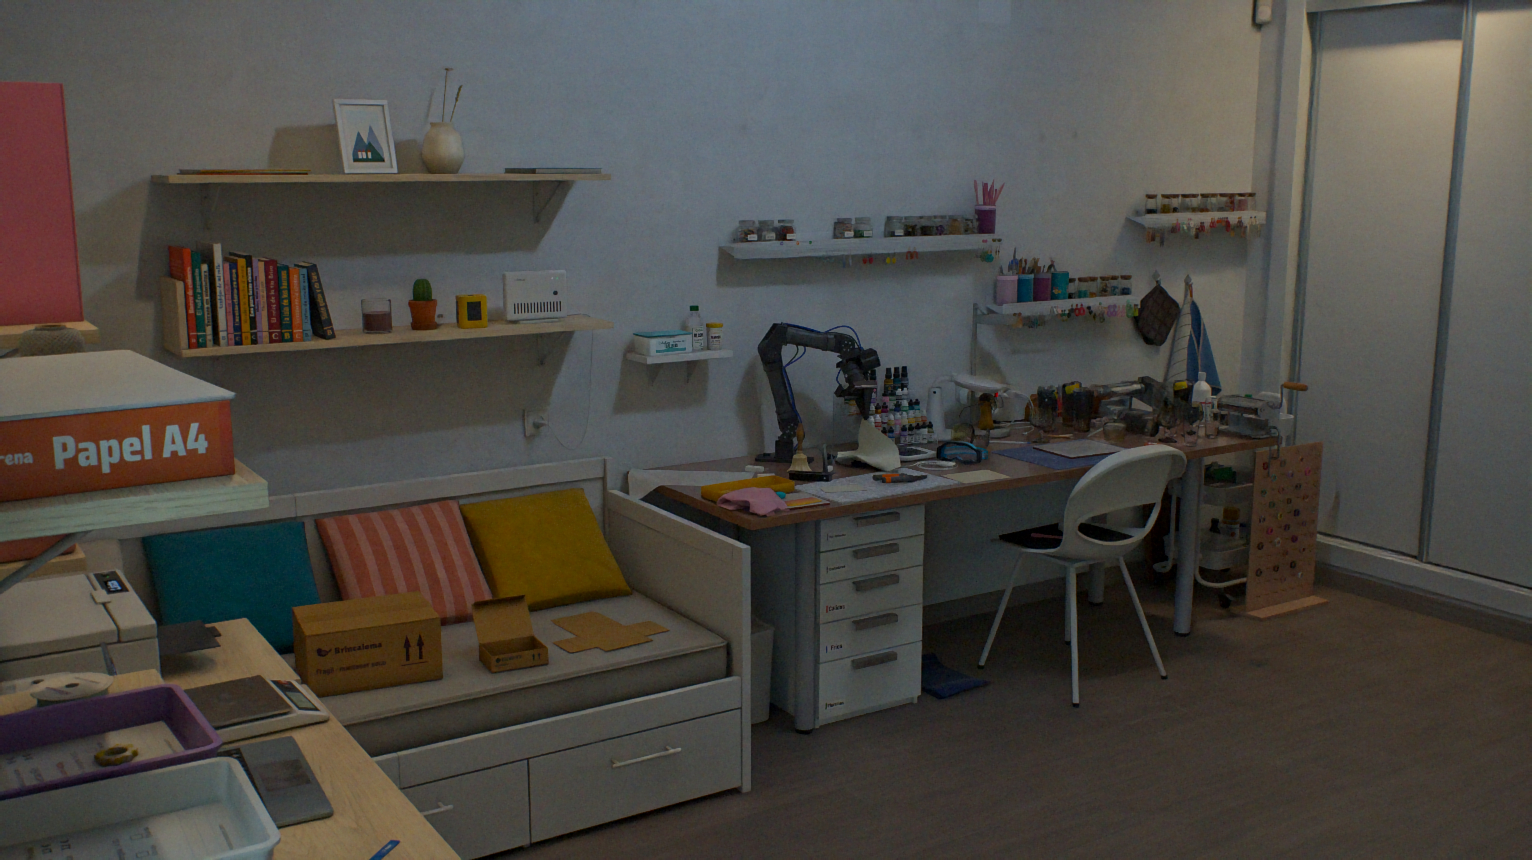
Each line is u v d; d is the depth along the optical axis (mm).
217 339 3641
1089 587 5580
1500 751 4206
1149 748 4226
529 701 3563
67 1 3513
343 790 2195
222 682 2539
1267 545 5456
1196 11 5630
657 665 3752
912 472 4512
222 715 2388
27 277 1890
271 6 3769
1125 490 4508
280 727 2414
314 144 3883
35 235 1887
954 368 5240
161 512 933
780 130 4678
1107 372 5674
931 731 4351
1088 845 3627
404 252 4064
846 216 4873
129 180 3649
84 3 3533
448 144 3926
